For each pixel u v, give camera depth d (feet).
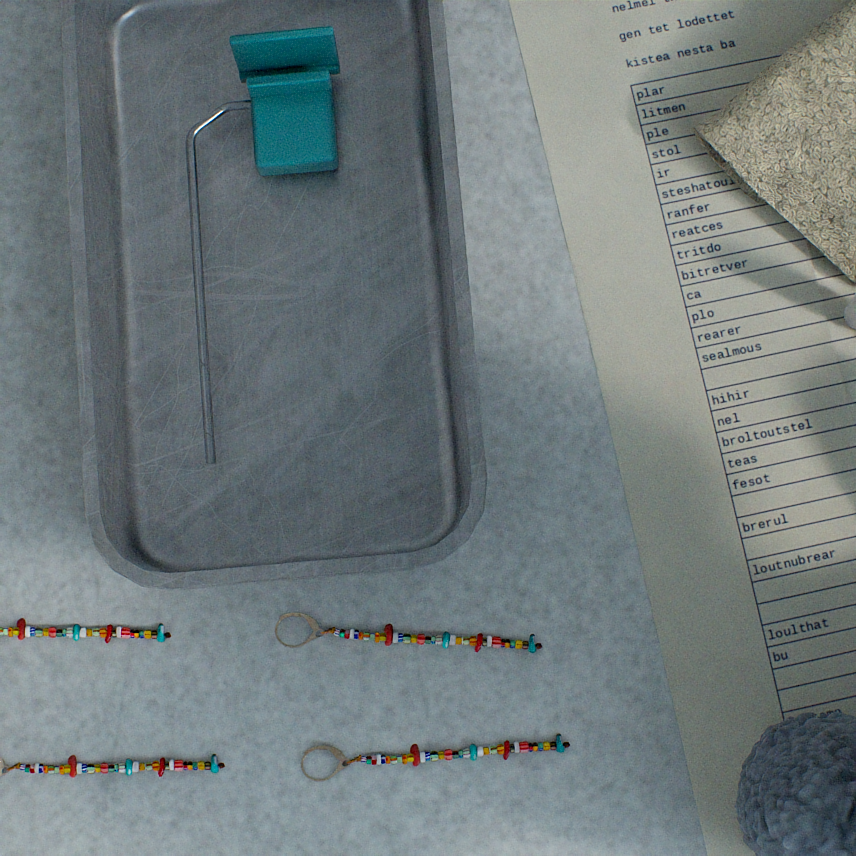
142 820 2.162
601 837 2.148
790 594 2.186
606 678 2.177
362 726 2.174
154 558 2.202
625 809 2.152
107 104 2.280
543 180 2.272
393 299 2.249
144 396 2.237
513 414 2.228
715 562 2.194
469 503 2.079
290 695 2.181
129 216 2.271
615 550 2.200
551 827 2.151
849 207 2.208
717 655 2.177
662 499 2.207
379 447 2.221
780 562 2.192
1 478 2.229
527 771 2.162
